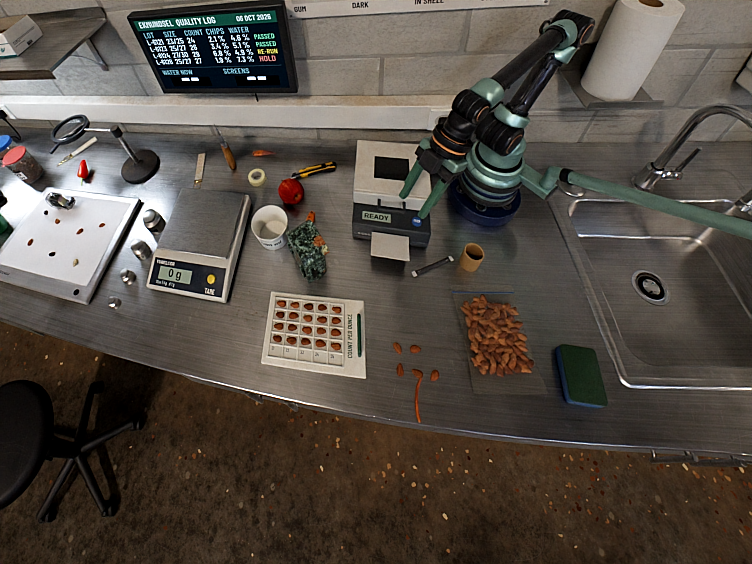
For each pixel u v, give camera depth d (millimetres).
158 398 1324
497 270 736
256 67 904
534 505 881
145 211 972
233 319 767
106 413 1304
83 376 1427
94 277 885
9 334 1619
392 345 668
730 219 409
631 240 842
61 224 1042
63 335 795
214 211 935
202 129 1270
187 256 860
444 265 770
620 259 815
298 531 955
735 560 694
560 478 913
